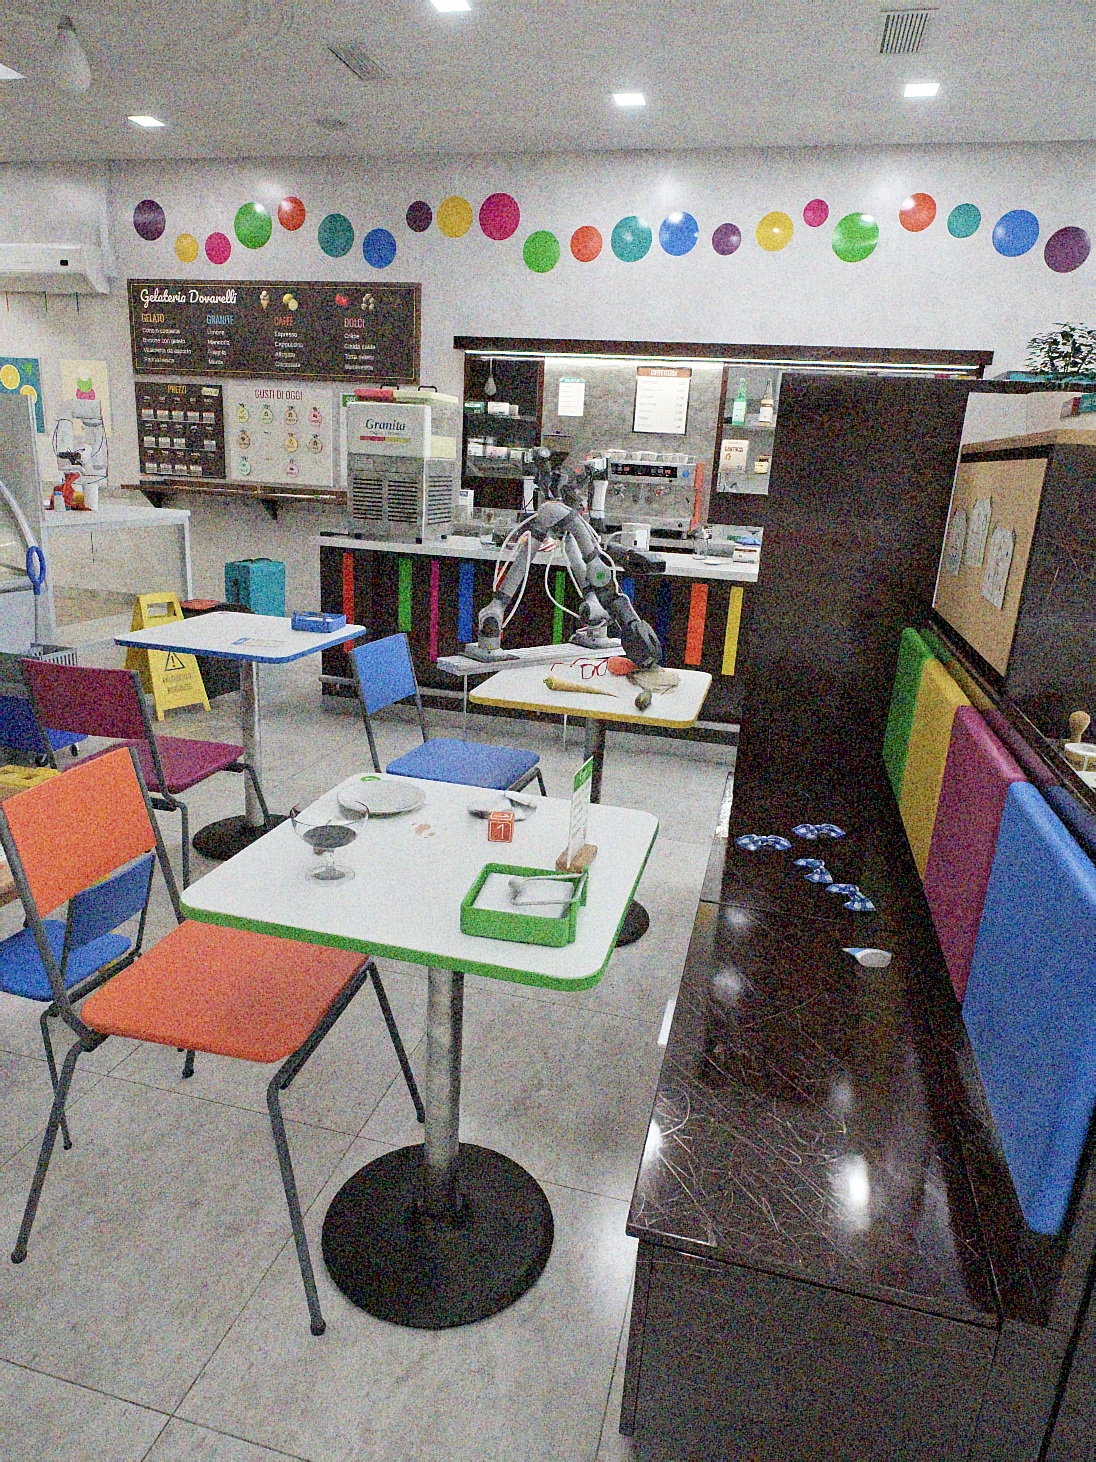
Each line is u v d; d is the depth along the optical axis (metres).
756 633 2.806
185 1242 1.615
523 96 5.070
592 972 1.141
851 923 1.981
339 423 6.748
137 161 6.639
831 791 2.797
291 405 6.803
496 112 5.330
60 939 1.991
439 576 4.524
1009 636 1.746
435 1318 1.480
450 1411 1.356
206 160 6.513
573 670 2.767
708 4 3.946
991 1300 1.085
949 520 2.574
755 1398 1.183
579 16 4.119
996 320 5.567
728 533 6.263
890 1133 1.352
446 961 1.162
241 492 6.875
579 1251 1.643
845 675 2.772
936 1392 1.112
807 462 2.644
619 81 4.797
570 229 6.033
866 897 2.065
